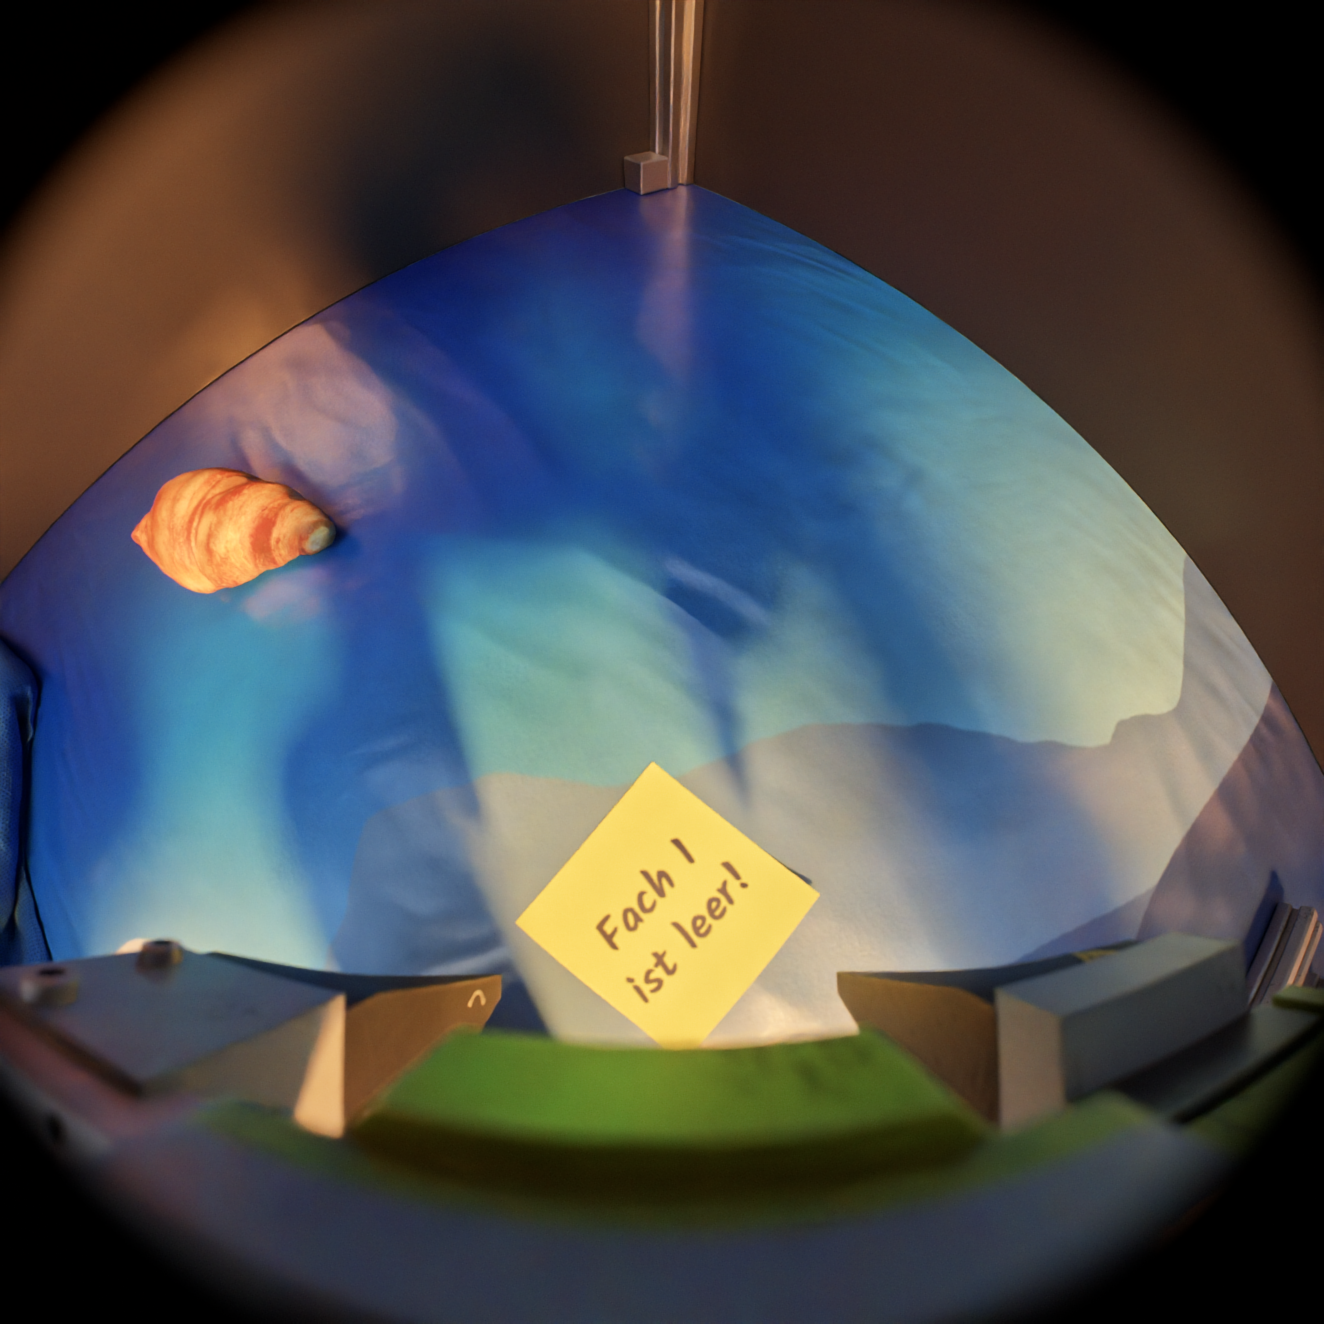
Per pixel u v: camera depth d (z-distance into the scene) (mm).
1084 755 138
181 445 191
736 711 145
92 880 121
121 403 171
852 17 108
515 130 191
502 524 166
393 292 224
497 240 240
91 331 131
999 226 149
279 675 149
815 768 139
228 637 154
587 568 160
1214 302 94
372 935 123
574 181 244
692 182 268
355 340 209
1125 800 132
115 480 187
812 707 145
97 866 123
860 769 139
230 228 146
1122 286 123
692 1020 115
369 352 204
